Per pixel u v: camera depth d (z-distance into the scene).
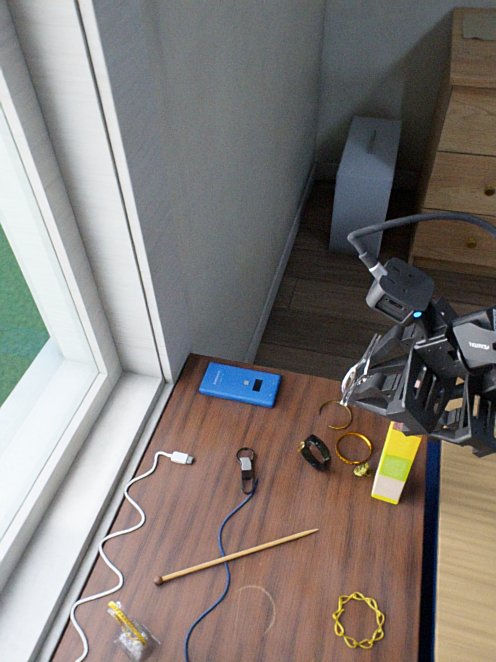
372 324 1.941
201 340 1.221
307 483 0.880
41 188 0.691
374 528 0.827
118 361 0.997
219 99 1.056
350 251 2.197
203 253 1.124
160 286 0.873
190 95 0.908
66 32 0.585
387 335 0.581
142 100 0.703
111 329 0.943
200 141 0.992
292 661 0.712
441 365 0.505
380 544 0.811
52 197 0.713
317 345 1.880
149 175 0.762
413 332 0.558
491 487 0.873
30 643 0.717
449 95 1.646
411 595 0.762
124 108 0.661
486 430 0.596
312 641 0.726
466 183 1.800
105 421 0.949
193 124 0.944
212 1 0.934
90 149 0.684
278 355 1.854
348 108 2.330
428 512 1.309
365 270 2.141
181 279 0.966
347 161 2.030
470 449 0.920
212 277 1.220
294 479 0.885
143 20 0.708
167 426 0.962
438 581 0.780
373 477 0.884
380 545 0.810
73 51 0.598
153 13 0.732
